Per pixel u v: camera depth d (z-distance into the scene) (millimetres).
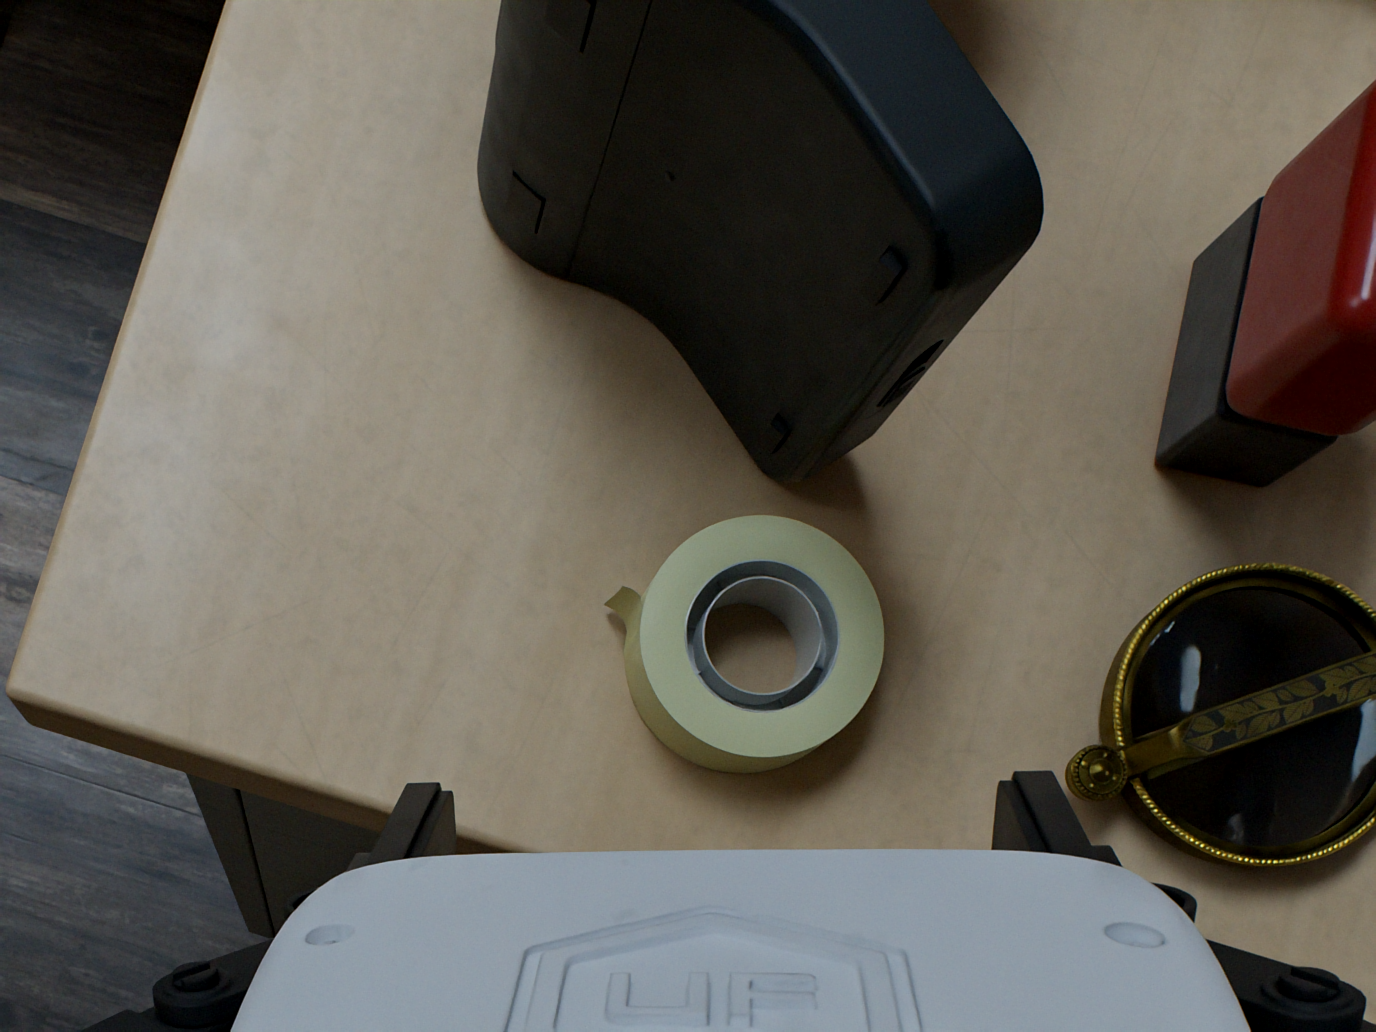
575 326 397
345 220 397
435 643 393
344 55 399
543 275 397
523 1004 164
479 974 170
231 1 399
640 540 395
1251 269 361
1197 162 400
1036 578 395
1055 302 398
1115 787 378
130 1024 217
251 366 395
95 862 1133
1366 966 392
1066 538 396
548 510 395
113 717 392
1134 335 398
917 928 170
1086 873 180
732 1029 155
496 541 394
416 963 174
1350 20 402
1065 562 396
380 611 393
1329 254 328
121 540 393
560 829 392
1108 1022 151
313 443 395
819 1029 154
